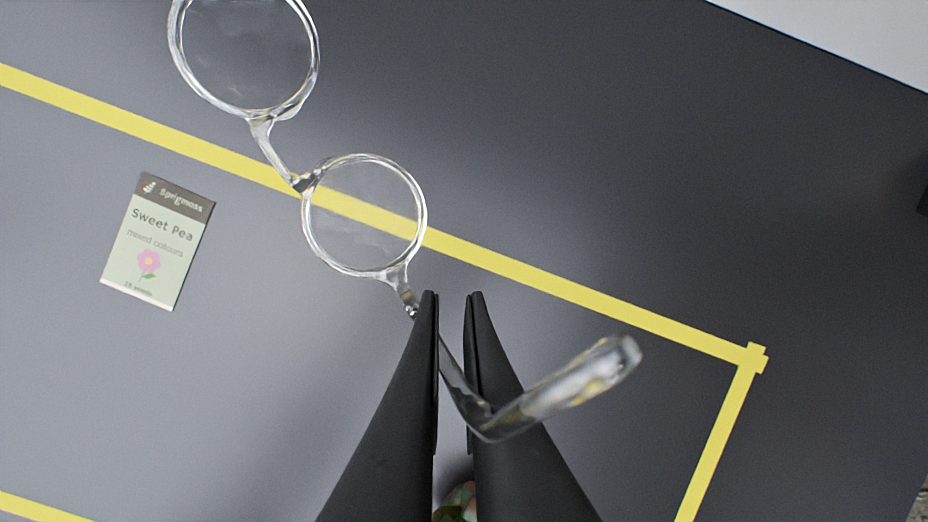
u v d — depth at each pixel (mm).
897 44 425
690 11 460
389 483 78
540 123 466
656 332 492
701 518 516
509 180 471
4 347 470
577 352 492
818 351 501
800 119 475
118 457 486
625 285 486
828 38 450
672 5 459
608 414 500
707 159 476
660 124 470
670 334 493
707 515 516
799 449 512
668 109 469
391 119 461
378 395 489
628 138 471
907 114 478
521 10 454
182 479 491
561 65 461
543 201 474
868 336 501
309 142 460
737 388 502
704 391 501
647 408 501
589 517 76
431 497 84
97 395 479
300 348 481
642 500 511
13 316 467
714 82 468
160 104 452
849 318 498
